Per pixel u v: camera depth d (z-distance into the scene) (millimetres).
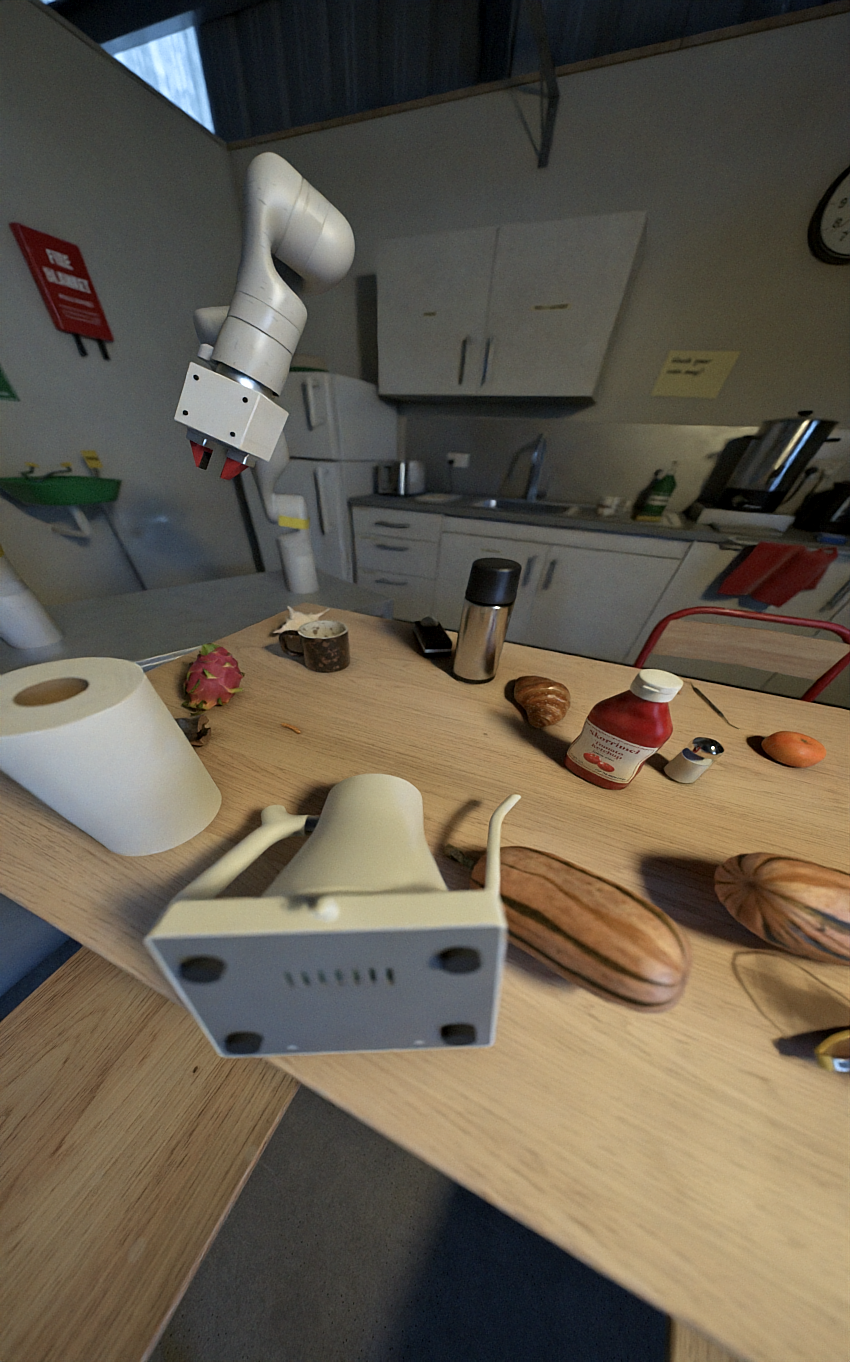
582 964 245
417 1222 551
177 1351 467
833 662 816
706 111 1148
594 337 1347
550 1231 202
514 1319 493
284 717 564
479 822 421
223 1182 350
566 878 289
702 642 885
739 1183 218
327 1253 527
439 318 1468
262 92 1612
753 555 1299
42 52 1110
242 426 442
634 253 1195
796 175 1162
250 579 1234
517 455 1908
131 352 1540
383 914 195
